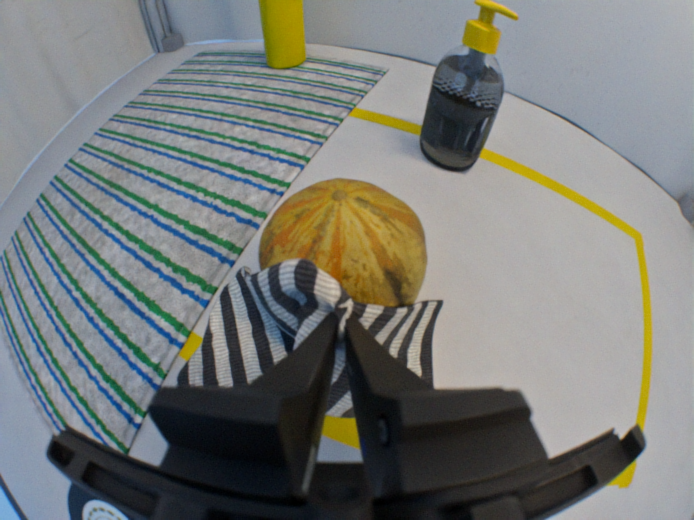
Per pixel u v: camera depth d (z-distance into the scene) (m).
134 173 0.263
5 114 0.213
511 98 0.354
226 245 0.215
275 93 0.327
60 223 0.232
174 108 0.327
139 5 0.376
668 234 0.233
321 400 0.087
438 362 0.176
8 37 0.127
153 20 0.410
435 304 0.171
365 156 0.269
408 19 0.344
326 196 0.135
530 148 0.290
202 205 0.236
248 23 0.429
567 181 0.265
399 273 0.132
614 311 0.185
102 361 0.163
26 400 0.131
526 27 0.263
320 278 0.112
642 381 0.145
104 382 0.155
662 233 0.233
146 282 0.198
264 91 0.332
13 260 0.205
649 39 0.139
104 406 0.145
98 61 0.375
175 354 0.172
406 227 0.135
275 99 0.319
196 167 0.261
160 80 0.389
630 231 0.232
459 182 0.255
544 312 0.190
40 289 0.189
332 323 0.108
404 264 0.132
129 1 0.345
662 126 0.221
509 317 0.189
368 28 0.379
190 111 0.318
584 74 0.269
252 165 0.259
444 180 0.255
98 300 0.188
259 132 0.285
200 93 0.343
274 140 0.277
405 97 0.329
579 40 0.230
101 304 0.187
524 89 0.346
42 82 0.266
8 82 0.184
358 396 0.086
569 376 0.162
